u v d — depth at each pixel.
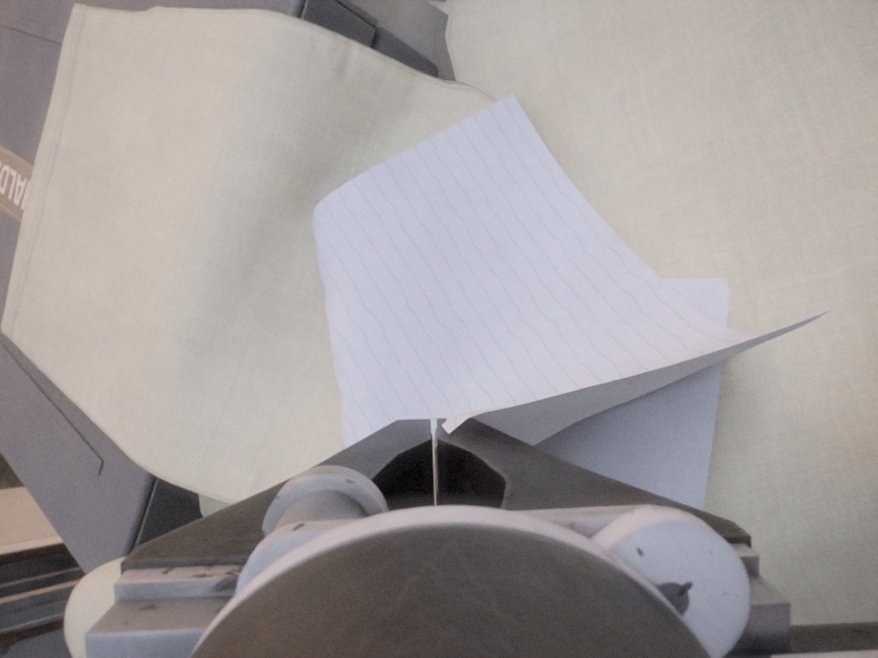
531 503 0.100
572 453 0.228
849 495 0.177
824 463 0.186
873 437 0.184
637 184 0.251
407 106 0.266
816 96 0.217
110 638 0.071
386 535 0.053
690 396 0.217
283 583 0.051
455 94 0.268
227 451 0.257
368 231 0.247
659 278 0.237
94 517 0.289
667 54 0.247
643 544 0.060
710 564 0.060
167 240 0.260
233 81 0.241
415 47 0.328
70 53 0.332
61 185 0.327
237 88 0.240
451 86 0.268
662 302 0.232
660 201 0.245
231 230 0.247
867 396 0.194
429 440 0.141
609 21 0.263
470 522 0.055
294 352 0.263
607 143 0.260
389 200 0.251
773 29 0.222
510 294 0.253
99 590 0.234
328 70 0.241
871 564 0.176
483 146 0.262
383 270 0.244
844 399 0.197
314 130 0.248
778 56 0.223
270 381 0.261
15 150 0.374
